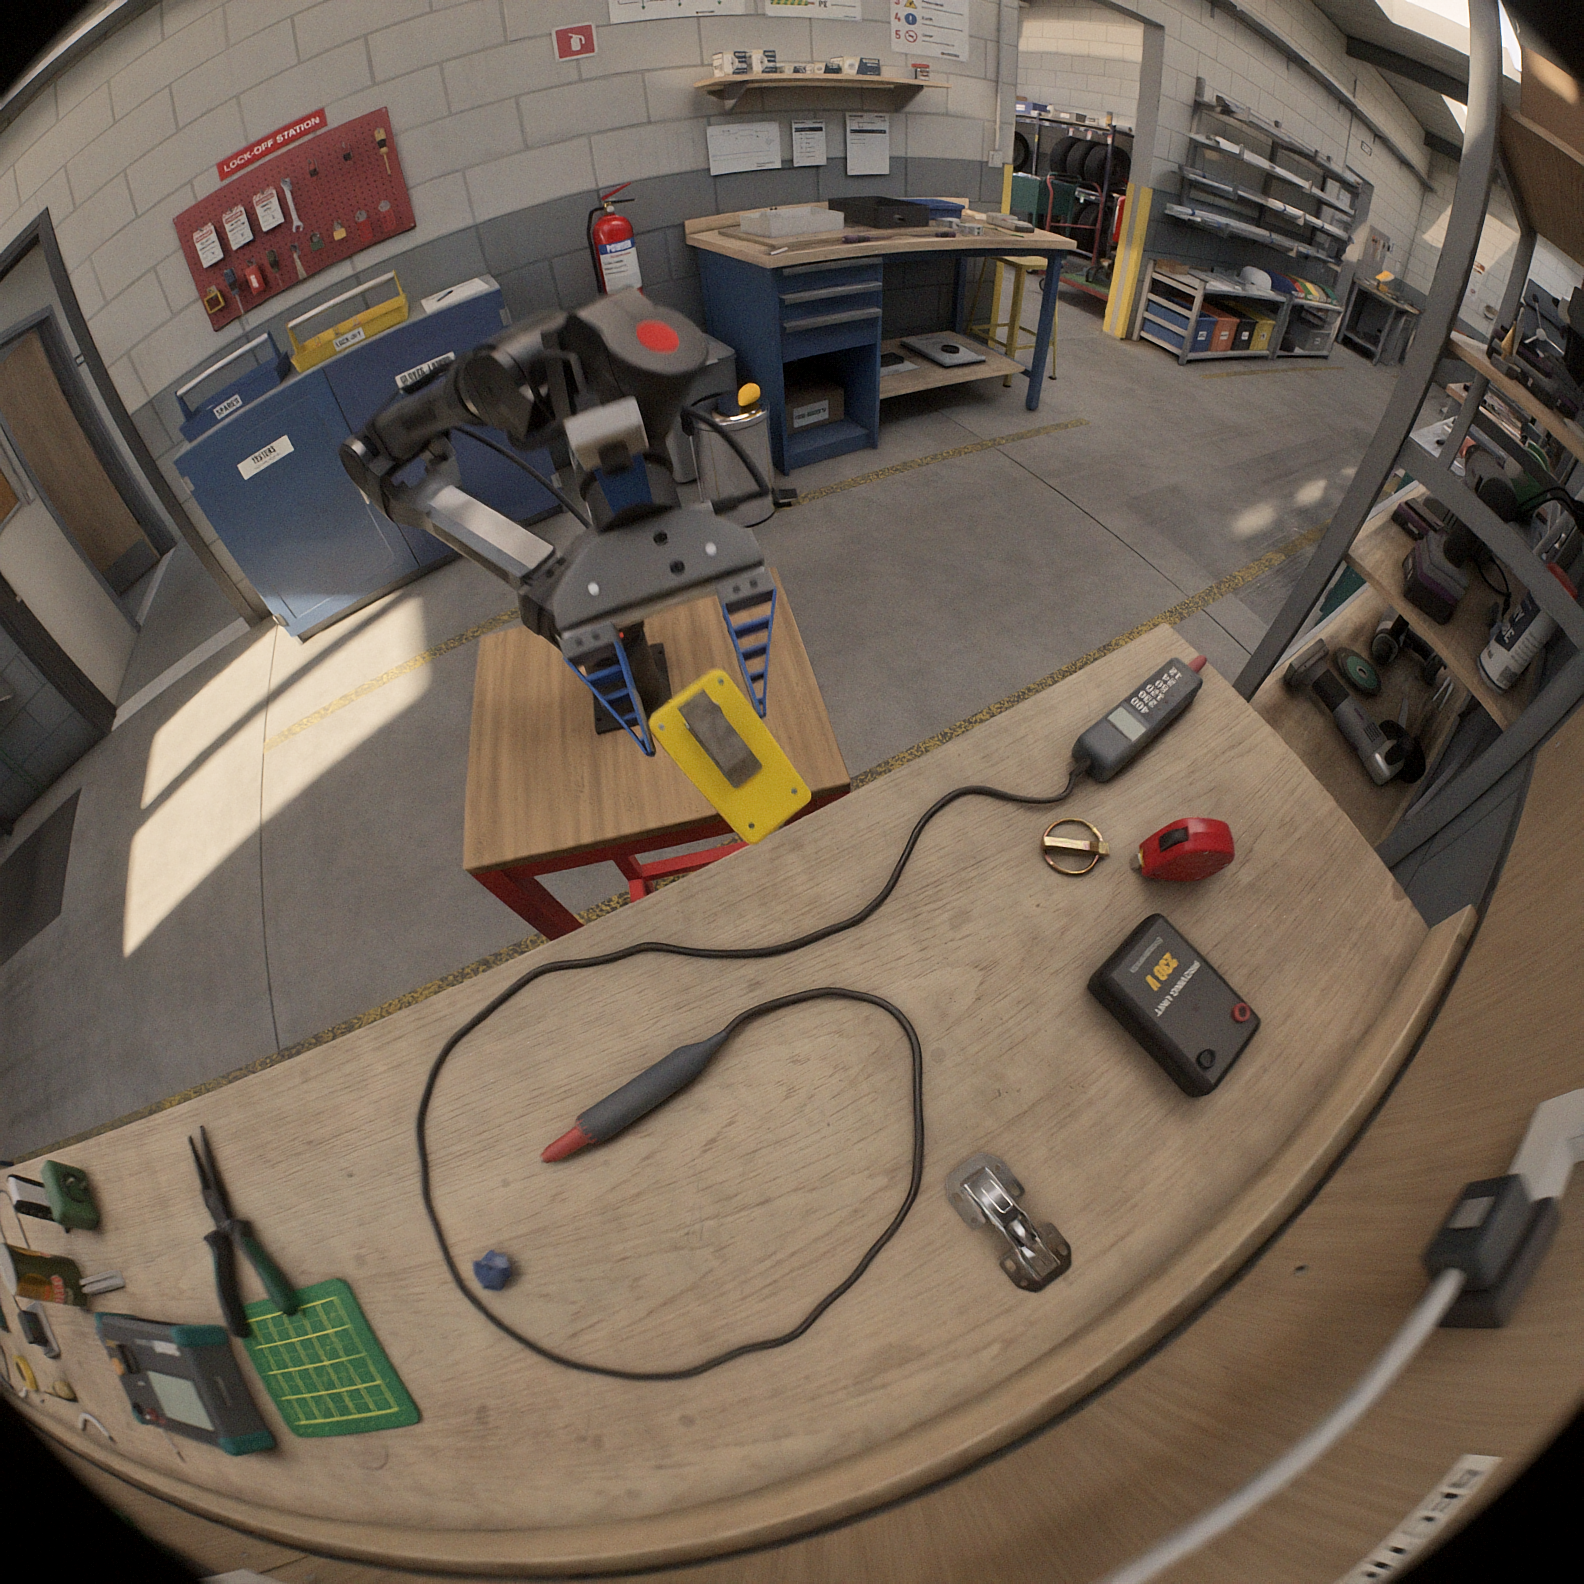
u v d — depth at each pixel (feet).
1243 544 6.564
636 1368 0.857
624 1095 1.163
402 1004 3.932
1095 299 12.700
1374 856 1.399
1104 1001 1.245
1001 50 4.930
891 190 6.647
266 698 5.849
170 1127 1.024
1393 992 1.160
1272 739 1.663
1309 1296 0.423
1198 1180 1.011
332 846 4.713
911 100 5.236
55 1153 0.792
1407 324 12.315
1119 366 9.777
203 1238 0.801
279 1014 3.802
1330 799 1.525
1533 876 0.718
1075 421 8.248
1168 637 1.916
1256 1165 0.999
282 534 5.201
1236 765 1.619
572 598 1.071
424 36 2.629
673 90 4.493
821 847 1.558
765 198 6.151
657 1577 0.319
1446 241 0.824
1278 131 5.994
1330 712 3.082
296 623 6.015
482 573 6.692
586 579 1.075
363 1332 0.803
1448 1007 0.741
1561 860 0.625
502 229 5.051
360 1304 0.858
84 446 5.773
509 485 6.486
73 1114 2.725
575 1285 0.968
